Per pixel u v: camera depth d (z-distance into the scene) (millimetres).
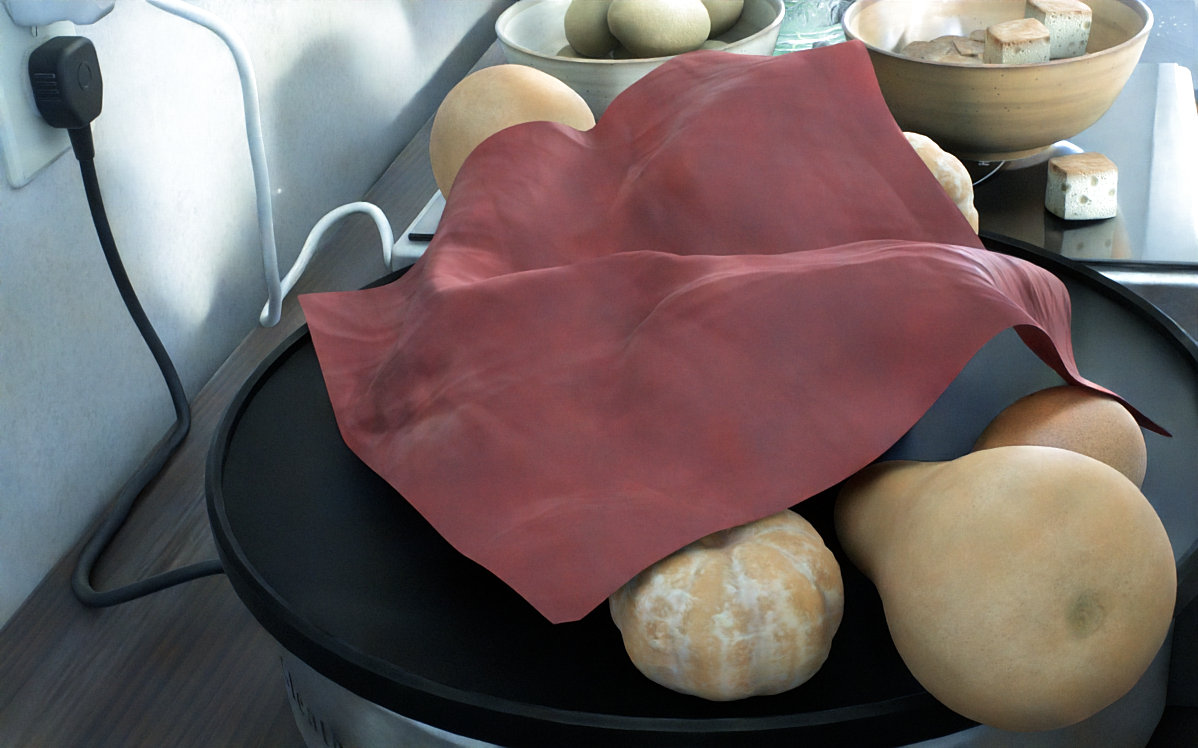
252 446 578
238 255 931
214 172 898
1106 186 794
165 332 854
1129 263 764
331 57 1044
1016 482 397
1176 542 495
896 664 456
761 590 426
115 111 796
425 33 1207
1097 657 394
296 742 589
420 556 515
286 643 490
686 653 426
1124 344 598
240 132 926
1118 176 844
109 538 704
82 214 772
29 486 740
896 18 922
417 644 478
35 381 741
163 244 847
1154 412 558
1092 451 472
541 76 671
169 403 861
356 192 1094
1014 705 397
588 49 900
